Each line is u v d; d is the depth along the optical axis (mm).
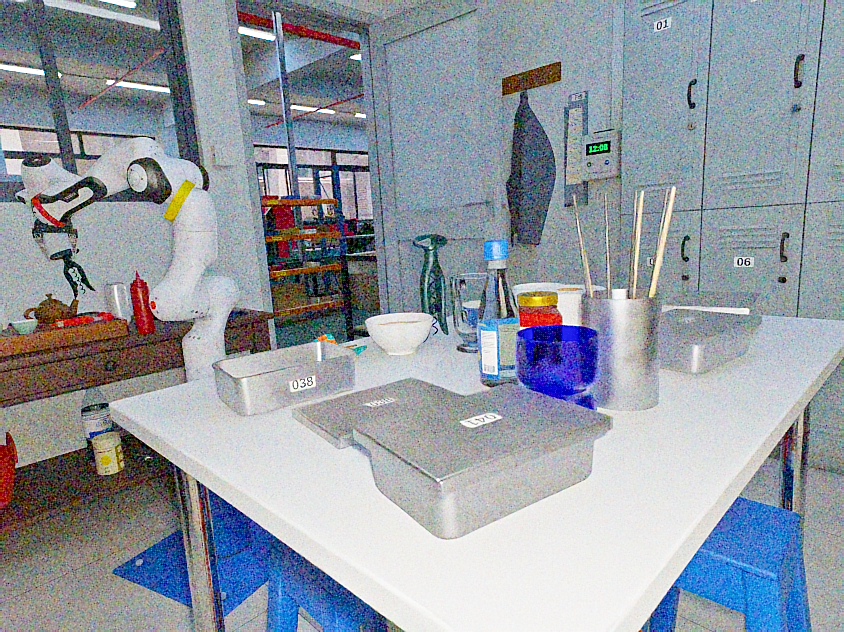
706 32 1877
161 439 599
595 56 2615
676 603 1057
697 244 2005
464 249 2827
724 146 1893
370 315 5617
